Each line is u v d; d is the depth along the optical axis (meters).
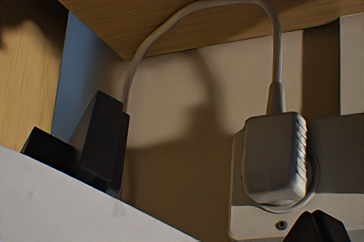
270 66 0.606
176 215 0.593
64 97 0.682
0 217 0.071
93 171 0.123
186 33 0.617
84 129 0.143
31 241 0.070
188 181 0.600
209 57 0.633
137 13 0.597
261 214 0.517
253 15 0.588
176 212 0.594
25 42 0.625
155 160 0.619
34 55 0.633
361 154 0.502
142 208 0.608
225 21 0.598
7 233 0.070
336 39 0.590
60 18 0.669
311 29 0.603
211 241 0.573
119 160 0.135
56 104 0.683
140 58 0.638
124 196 0.619
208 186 0.591
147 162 0.622
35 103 0.627
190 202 0.592
